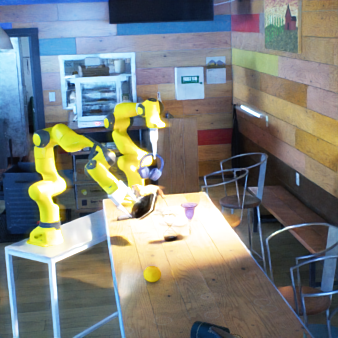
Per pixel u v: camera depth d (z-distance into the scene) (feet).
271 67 24.198
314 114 20.047
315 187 20.386
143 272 10.731
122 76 29.937
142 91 30.090
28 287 19.356
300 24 20.643
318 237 18.166
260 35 25.355
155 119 14.465
